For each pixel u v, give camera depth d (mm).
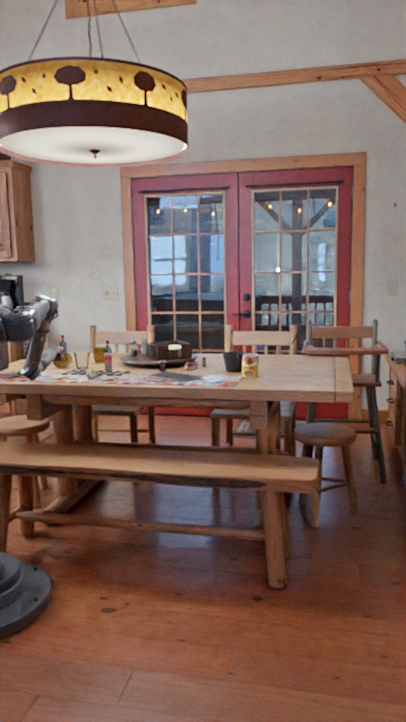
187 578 2401
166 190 4855
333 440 2793
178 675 1821
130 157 3032
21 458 2552
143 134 2566
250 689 1754
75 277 5185
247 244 4819
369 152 4512
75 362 3275
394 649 1927
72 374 2822
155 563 2531
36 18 4902
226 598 2248
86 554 2625
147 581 2384
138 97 2427
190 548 2664
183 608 2186
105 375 2808
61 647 1969
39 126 2388
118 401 2692
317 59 4489
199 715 1654
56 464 2461
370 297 4677
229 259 4870
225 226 4835
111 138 2599
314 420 3886
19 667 1872
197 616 2133
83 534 2829
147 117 2459
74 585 2363
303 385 2485
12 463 2491
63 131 2482
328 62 4475
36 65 2355
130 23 4745
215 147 4753
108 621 2112
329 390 2370
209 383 2552
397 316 4655
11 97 2442
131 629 2062
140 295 5083
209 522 2940
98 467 2415
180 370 2934
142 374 2817
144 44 4747
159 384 2556
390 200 4533
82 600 2253
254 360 2670
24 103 2405
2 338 2074
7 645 1985
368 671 1823
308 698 1712
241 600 2232
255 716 1646
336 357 3282
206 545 2691
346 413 4861
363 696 1716
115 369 3003
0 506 2561
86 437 3301
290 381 2582
